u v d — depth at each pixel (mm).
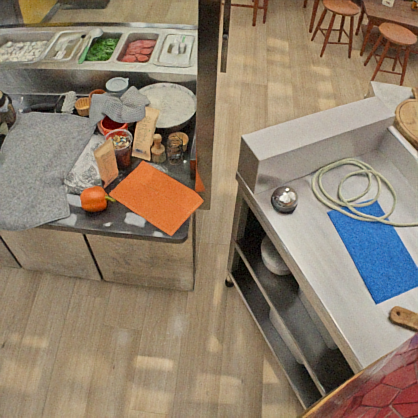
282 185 1359
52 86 1554
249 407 1694
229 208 2352
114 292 2006
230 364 1813
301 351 1411
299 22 3758
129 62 1546
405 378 372
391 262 1188
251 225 1713
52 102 1552
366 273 1163
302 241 1229
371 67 3347
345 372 1363
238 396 1723
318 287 1137
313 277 1156
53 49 1561
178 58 1525
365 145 1429
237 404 1701
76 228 1202
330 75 3217
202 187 1276
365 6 3159
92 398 1680
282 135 1267
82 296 1981
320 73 3225
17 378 1700
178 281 1816
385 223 1277
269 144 1240
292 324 1474
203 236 2231
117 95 1439
